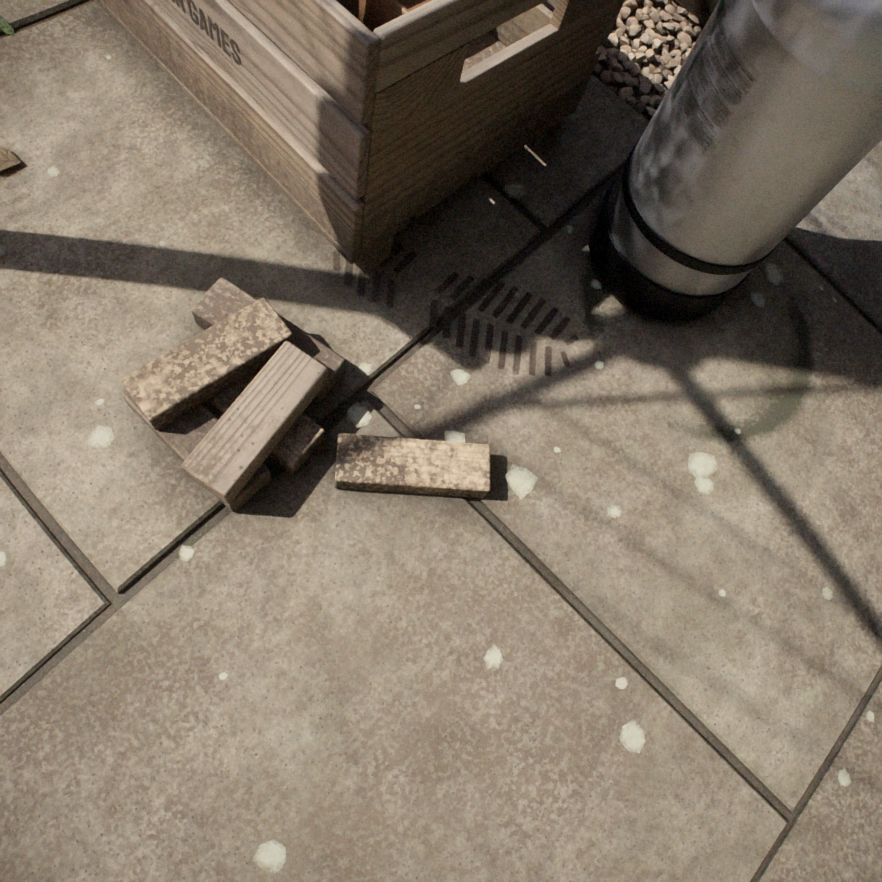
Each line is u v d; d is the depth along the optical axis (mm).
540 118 755
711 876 600
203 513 624
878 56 437
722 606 685
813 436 769
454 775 592
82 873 519
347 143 548
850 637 699
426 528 657
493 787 595
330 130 554
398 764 588
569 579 666
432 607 635
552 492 691
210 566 612
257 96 608
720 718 649
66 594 584
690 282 700
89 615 583
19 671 558
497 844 580
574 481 699
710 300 730
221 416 648
